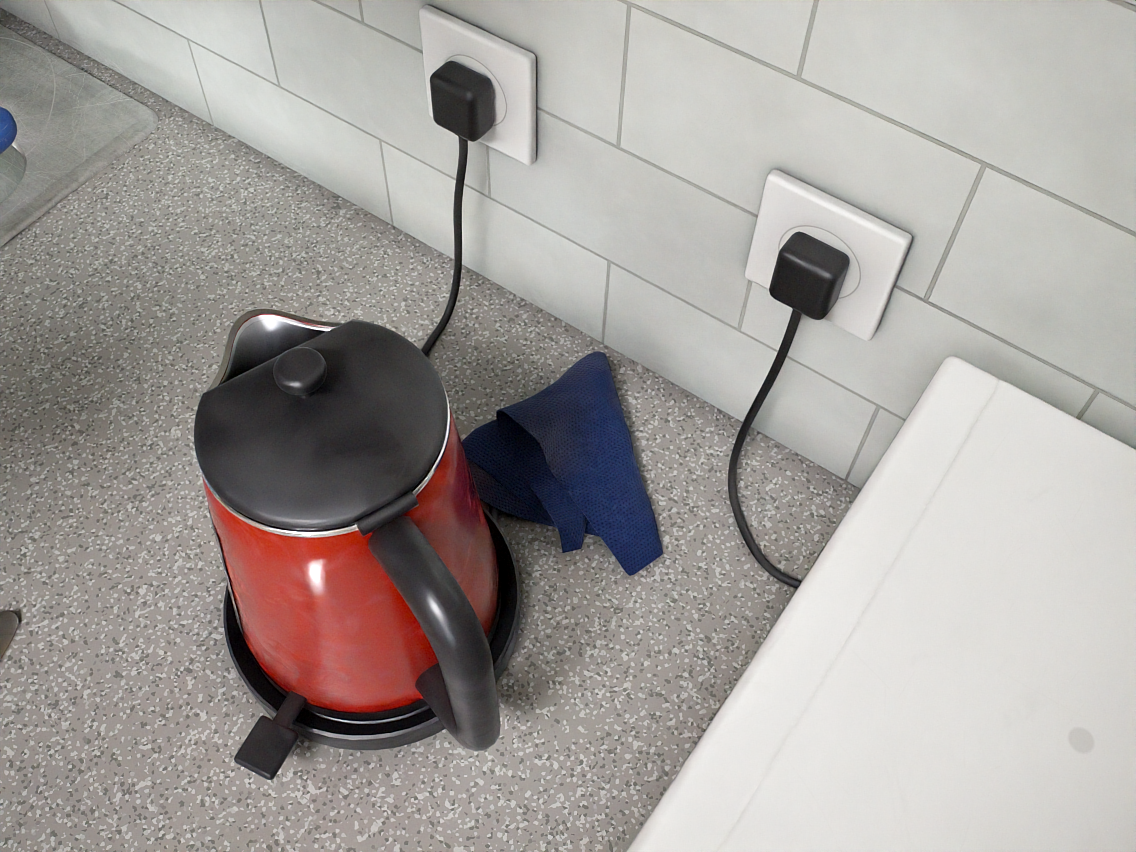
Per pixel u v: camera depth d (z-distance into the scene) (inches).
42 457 29.70
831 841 14.37
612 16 23.28
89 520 28.68
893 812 14.59
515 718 26.06
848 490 29.72
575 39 24.39
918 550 16.78
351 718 25.01
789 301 24.16
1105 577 16.58
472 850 24.37
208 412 20.25
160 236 34.22
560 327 32.56
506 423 29.88
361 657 22.73
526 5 24.53
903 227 22.60
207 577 27.87
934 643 15.94
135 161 36.04
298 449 19.68
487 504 29.23
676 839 14.35
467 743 22.14
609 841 24.54
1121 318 20.91
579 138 26.61
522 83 25.83
